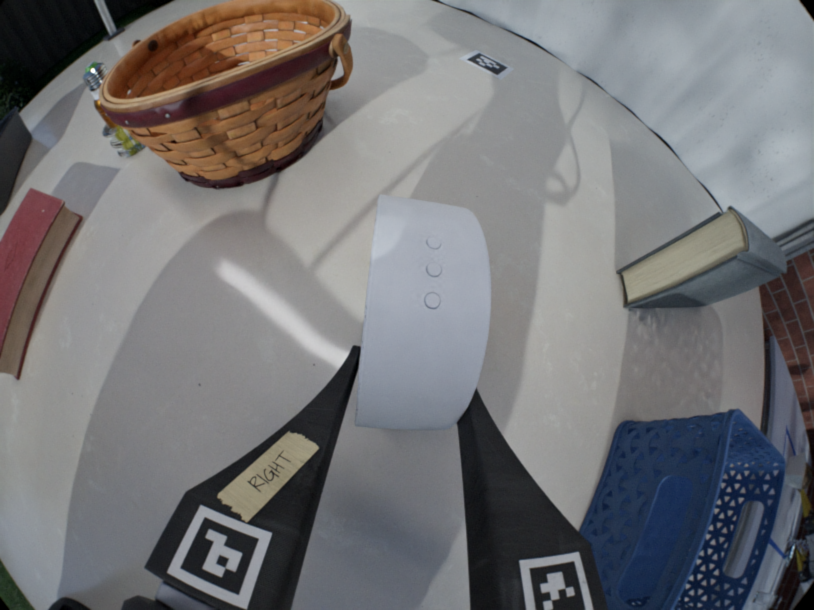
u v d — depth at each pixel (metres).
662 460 0.190
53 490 0.098
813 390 0.426
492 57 0.362
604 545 0.135
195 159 0.158
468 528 0.065
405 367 0.086
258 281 0.193
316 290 0.198
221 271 0.191
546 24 0.392
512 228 0.242
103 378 0.147
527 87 0.343
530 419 0.192
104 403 0.141
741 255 0.116
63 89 0.236
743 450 0.130
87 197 0.186
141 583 0.097
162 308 0.174
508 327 0.212
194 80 0.196
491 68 0.344
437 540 0.156
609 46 0.345
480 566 0.050
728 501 0.147
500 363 0.202
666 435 0.142
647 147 0.378
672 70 0.293
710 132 0.316
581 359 0.214
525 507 0.059
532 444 0.187
